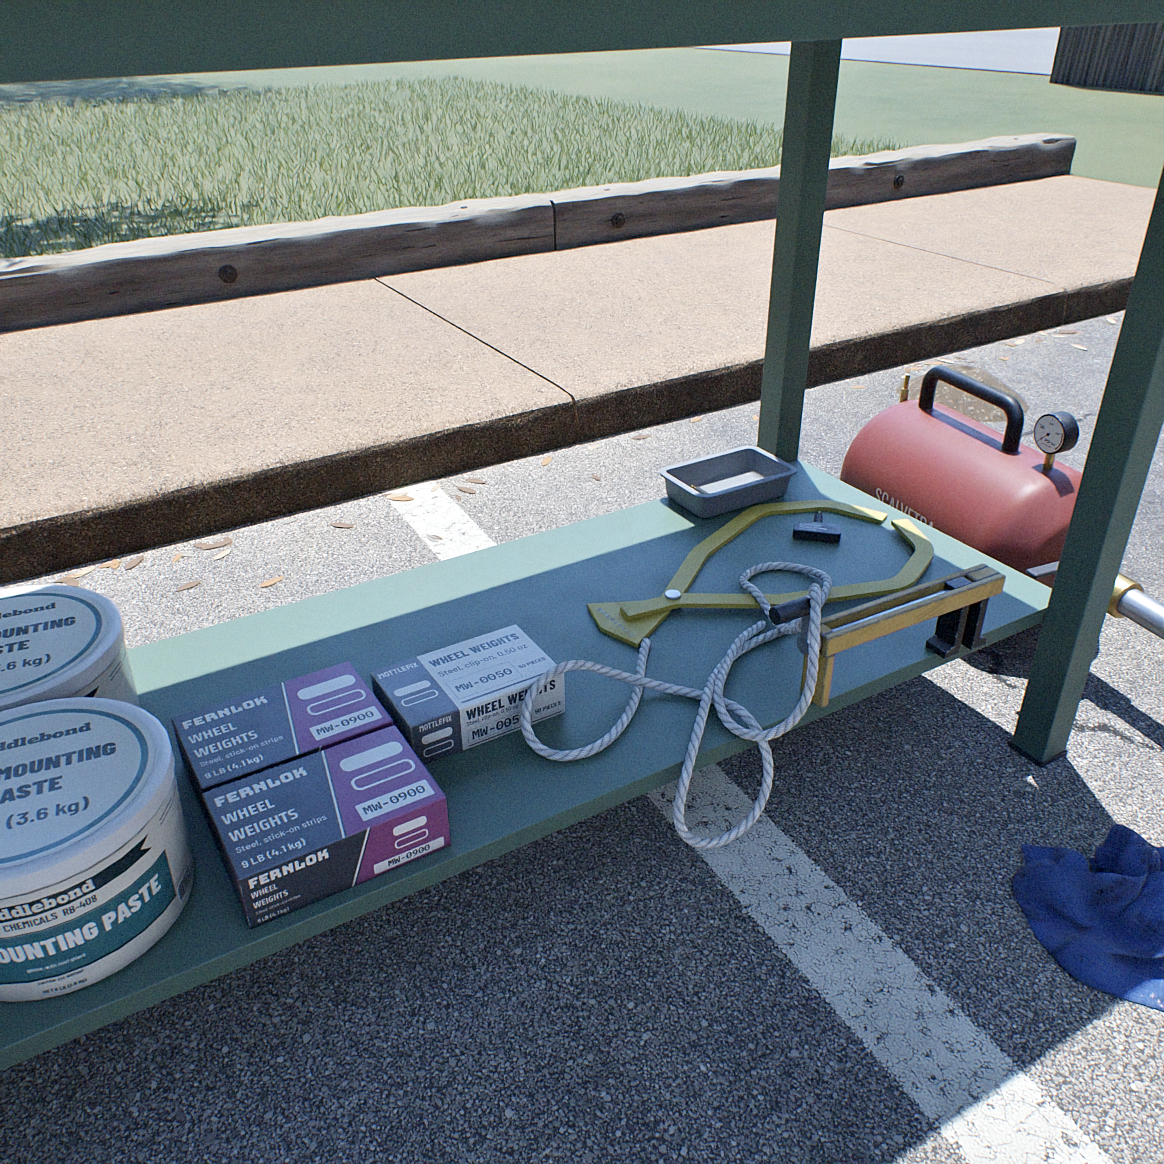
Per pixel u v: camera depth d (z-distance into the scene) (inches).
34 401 81.48
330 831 31.44
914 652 43.06
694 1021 36.98
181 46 18.39
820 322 97.10
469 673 38.81
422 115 243.51
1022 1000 37.56
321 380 84.87
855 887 42.29
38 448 73.25
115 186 162.14
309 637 44.62
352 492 74.38
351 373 86.28
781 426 58.48
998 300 103.42
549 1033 36.64
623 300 104.51
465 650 40.13
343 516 72.03
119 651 36.40
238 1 18.54
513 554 50.79
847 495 56.02
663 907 41.51
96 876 27.69
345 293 108.19
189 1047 36.34
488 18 20.91
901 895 41.89
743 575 47.89
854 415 87.16
